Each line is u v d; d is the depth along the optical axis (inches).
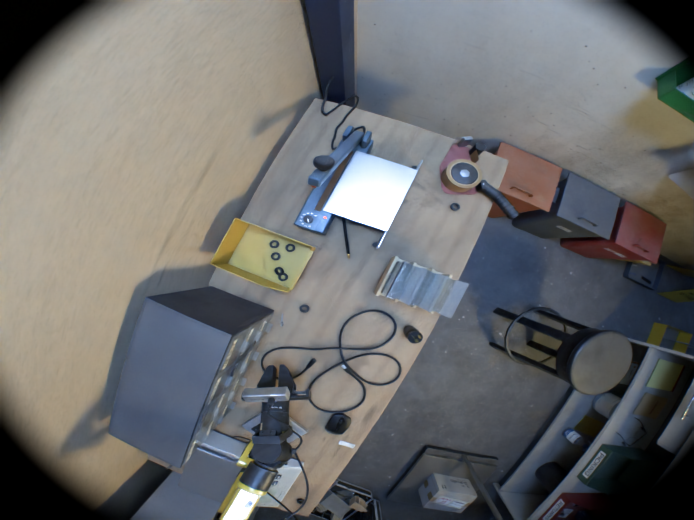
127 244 16.45
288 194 29.33
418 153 29.47
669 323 63.15
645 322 63.26
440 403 62.80
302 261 28.86
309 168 29.44
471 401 62.76
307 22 20.35
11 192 7.93
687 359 43.17
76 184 10.92
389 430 62.52
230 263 28.88
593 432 57.97
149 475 32.71
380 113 52.43
